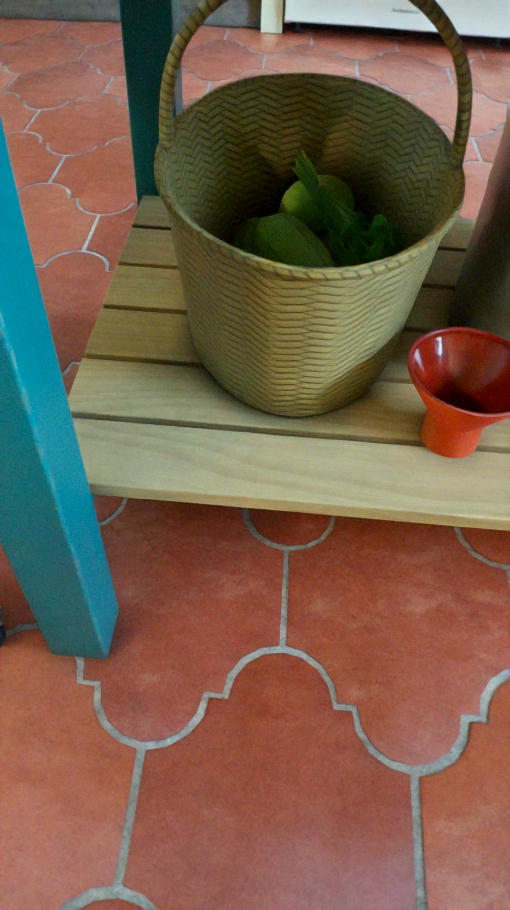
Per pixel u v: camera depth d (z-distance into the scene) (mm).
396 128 715
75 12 2165
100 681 718
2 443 457
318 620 768
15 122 1630
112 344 733
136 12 775
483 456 639
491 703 709
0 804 630
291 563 818
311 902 583
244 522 860
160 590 789
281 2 2051
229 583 797
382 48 2062
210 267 549
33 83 1802
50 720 686
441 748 677
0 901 577
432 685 721
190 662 732
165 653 738
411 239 703
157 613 769
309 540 841
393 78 1887
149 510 865
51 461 482
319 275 488
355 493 605
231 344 607
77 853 604
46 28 2124
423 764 667
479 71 1961
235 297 551
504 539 849
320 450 638
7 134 1584
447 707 705
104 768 656
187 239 557
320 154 791
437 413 583
